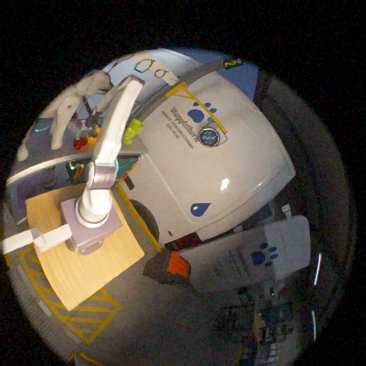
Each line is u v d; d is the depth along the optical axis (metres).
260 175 0.963
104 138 0.206
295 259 1.062
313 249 2.115
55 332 0.340
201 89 0.719
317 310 1.306
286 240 1.051
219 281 1.714
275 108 0.948
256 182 1.005
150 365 0.797
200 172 1.145
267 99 0.913
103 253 0.525
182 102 0.854
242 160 0.968
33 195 0.434
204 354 1.456
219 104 0.769
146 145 1.208
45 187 0.539
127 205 1.592
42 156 0.258
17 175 0.137
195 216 1.382
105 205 0.308
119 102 0.168
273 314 3.273
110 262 0.537
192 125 0.959
